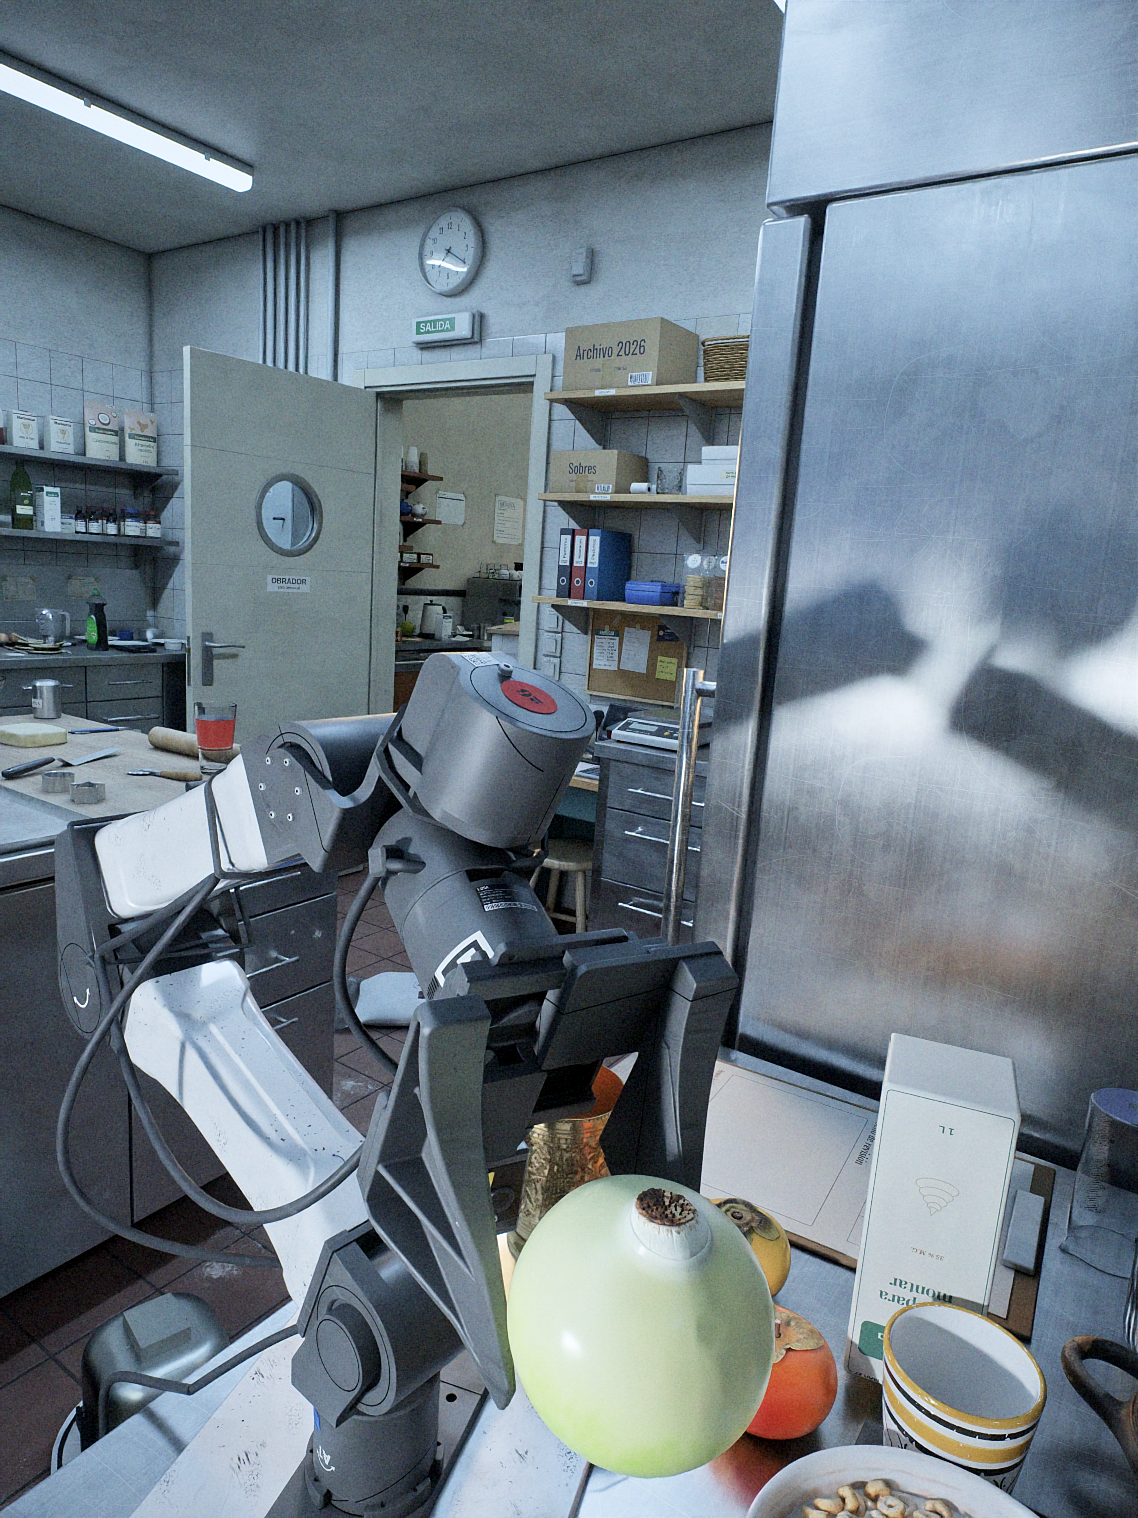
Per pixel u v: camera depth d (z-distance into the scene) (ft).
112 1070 5.513
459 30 8.290
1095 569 2.572
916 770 2.902
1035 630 2.672
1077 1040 2.738
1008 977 2.823
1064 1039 2.757
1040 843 2.730
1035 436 2.615
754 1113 2.869
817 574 3.001
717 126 9.716
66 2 8.270
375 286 12.715
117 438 14.829
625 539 10.679
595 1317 0.847
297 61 8.997
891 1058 1.875
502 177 11.347
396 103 9.690
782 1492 1.484
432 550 21.720
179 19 8.416
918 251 2.725
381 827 1.392
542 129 10.044
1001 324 2.629
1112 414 2.508
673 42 8.251
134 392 15.464
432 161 11.029
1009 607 2.702
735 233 9.879
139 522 15.098
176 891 1.729
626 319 10.697
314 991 6.728
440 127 10.157
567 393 10.192
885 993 3.039
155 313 15.403
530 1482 1.644
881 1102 1.792
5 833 5.104
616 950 1.077
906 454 2.809
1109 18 2.411
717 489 9.456
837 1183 2.557
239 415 11.361
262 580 11.987
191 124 10.491
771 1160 2.640
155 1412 1.764
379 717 1.472
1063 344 2.552
